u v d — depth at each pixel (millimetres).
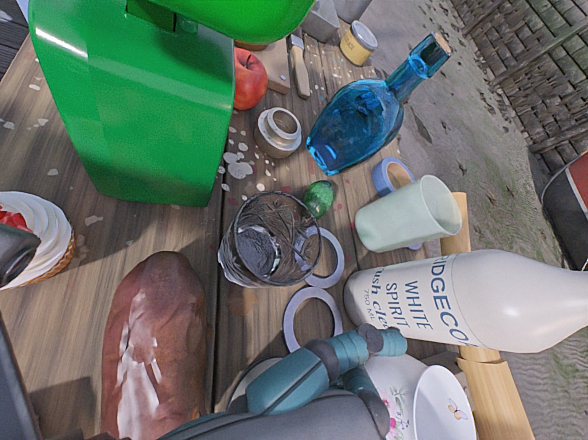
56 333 157
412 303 201
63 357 155
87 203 192
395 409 194
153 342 137
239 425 66
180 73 124
